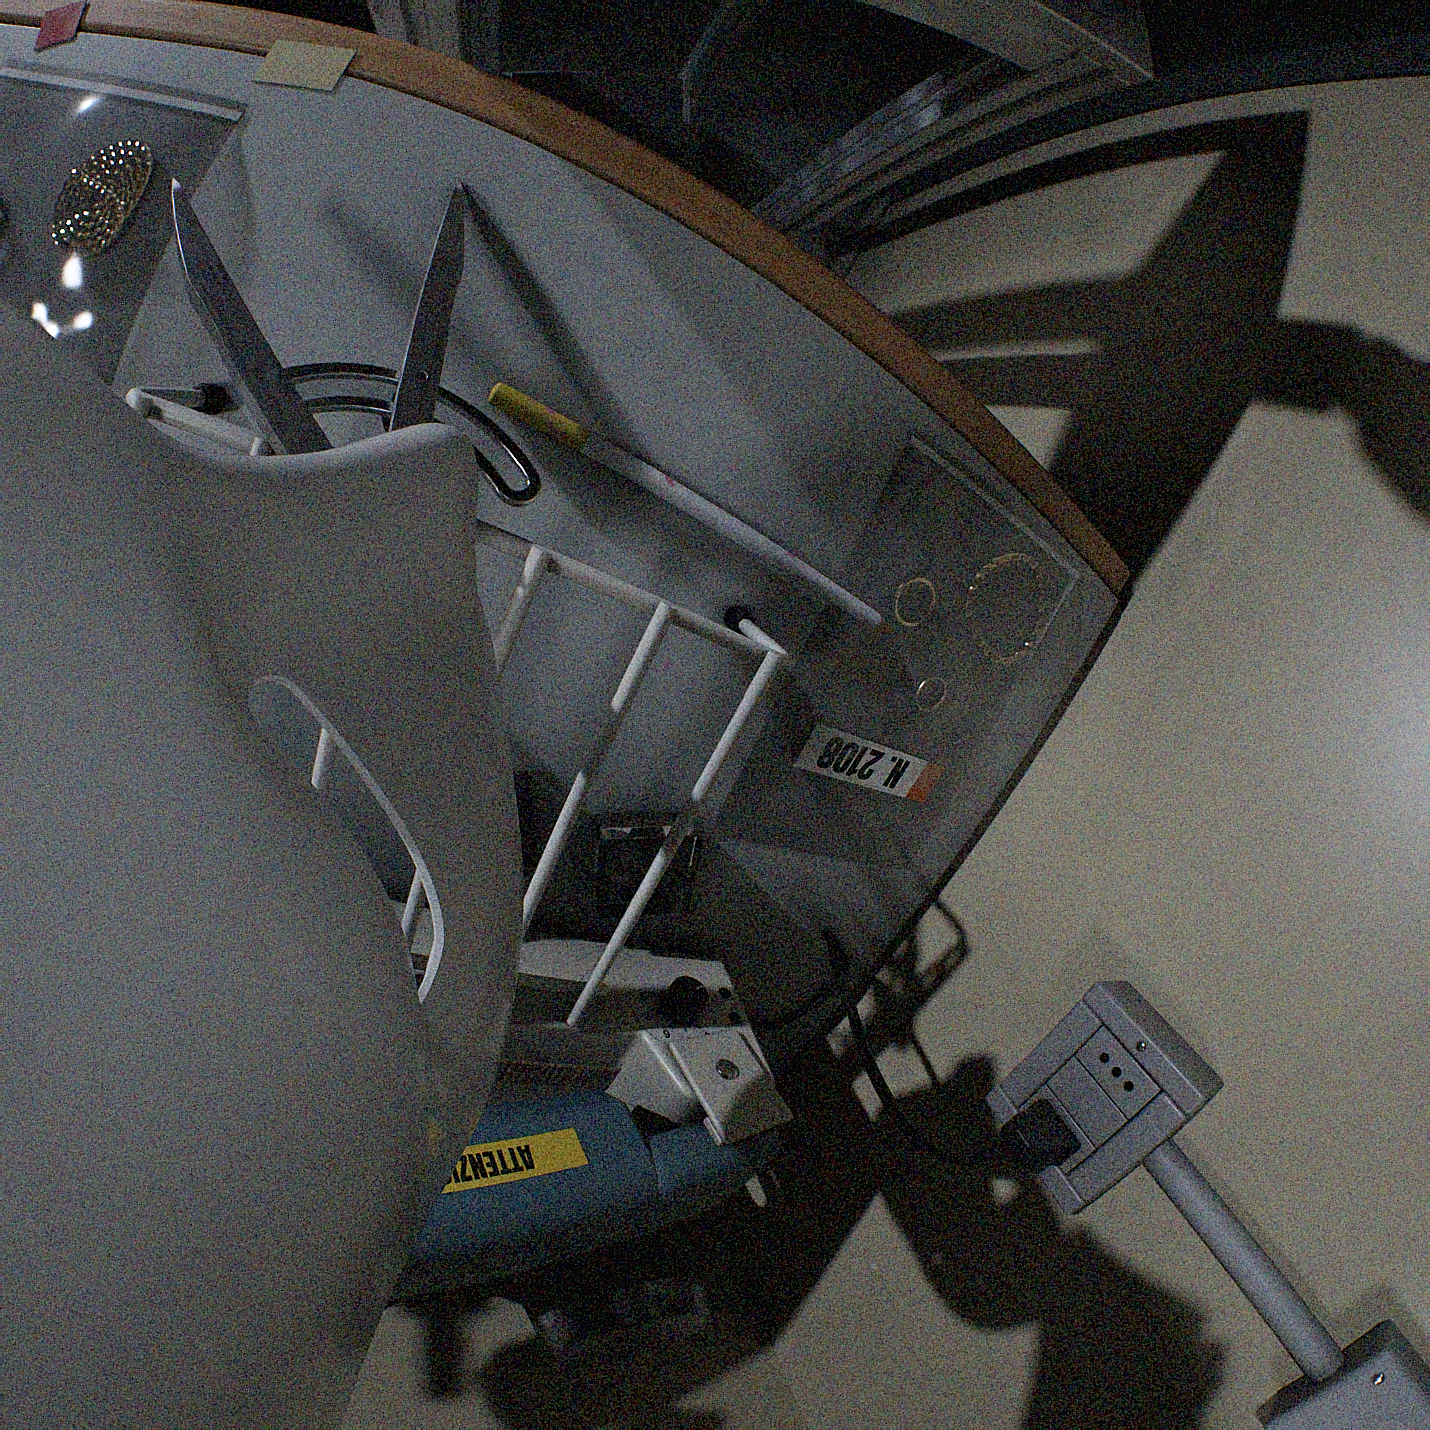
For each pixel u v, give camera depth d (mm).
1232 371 287
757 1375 319
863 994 431
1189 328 320
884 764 316
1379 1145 128
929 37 701
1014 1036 317
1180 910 260
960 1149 314
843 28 667
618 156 148
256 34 71
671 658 248
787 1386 315
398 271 145
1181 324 326
